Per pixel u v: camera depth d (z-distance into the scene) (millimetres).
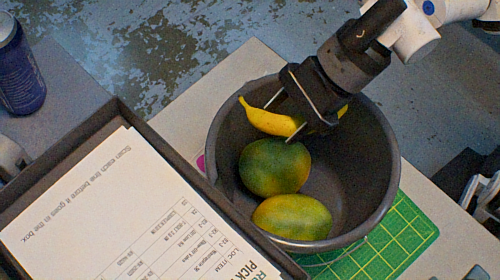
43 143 723
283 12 2606
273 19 2582
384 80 2465
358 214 1081
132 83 2376
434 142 2336
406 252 1162
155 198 692
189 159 1235
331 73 794
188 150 1245
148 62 2430
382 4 706
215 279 650
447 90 2465
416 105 2416
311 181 1220
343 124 1114
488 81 2508
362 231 919
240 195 1194
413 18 730
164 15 2556
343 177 1192
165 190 697
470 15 840
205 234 675
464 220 1206
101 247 658
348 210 1167
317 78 828
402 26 732
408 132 2350
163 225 676
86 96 760
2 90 675
